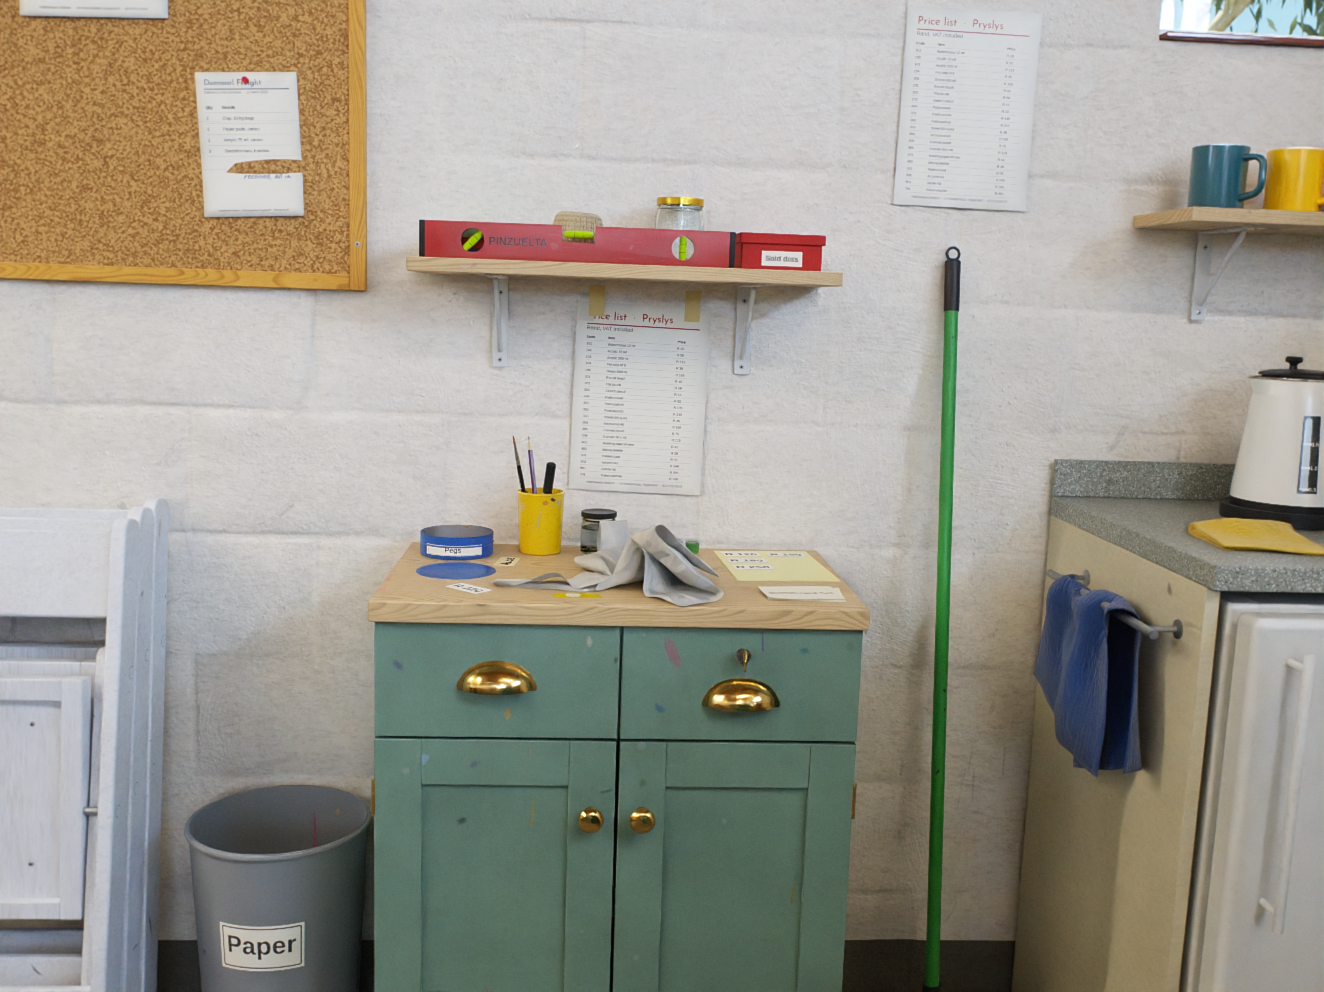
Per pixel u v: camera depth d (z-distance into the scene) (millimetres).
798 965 1727
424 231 1766
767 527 2037
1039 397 2028
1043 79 1951
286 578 1999
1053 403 2031
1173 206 1997
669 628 1638
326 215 1902
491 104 1907
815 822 1693
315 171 1891
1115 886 1764
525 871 1686
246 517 1980
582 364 1971
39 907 1769
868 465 2031
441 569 1791
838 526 2043
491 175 1921
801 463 2024
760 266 1835
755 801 1691
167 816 2050
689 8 1903
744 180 1949
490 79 1902
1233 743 1508
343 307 1940
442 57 1891
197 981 2097
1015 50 1936
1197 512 1912
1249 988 1536
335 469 1976
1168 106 1970
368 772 2061
